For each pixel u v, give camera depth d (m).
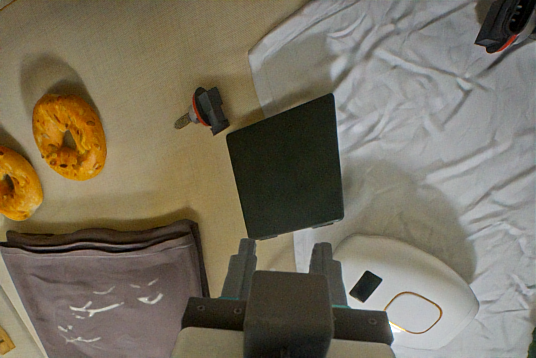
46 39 0.322
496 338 0.359
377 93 0.277
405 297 0.301
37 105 0.336
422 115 0.276
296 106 0.275
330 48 0.269
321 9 0.257
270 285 0.121
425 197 0.306
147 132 0.343
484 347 0.368
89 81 0.332
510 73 0.250
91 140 0.339
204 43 0.291
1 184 0.409
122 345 0.483
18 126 0.378
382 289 0.304
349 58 0.270
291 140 0.288
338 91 0.283
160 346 0.459
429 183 0.299
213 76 0.302
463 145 0.279
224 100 0.310
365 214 0.328
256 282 0.123
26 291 0.473
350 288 0.316
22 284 0.467
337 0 0.253
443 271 0.296
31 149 0.389
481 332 0.360
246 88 0.300
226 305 0.147
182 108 0.323
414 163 0.295
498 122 0.266
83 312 0.463
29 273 0.462
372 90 0.277
